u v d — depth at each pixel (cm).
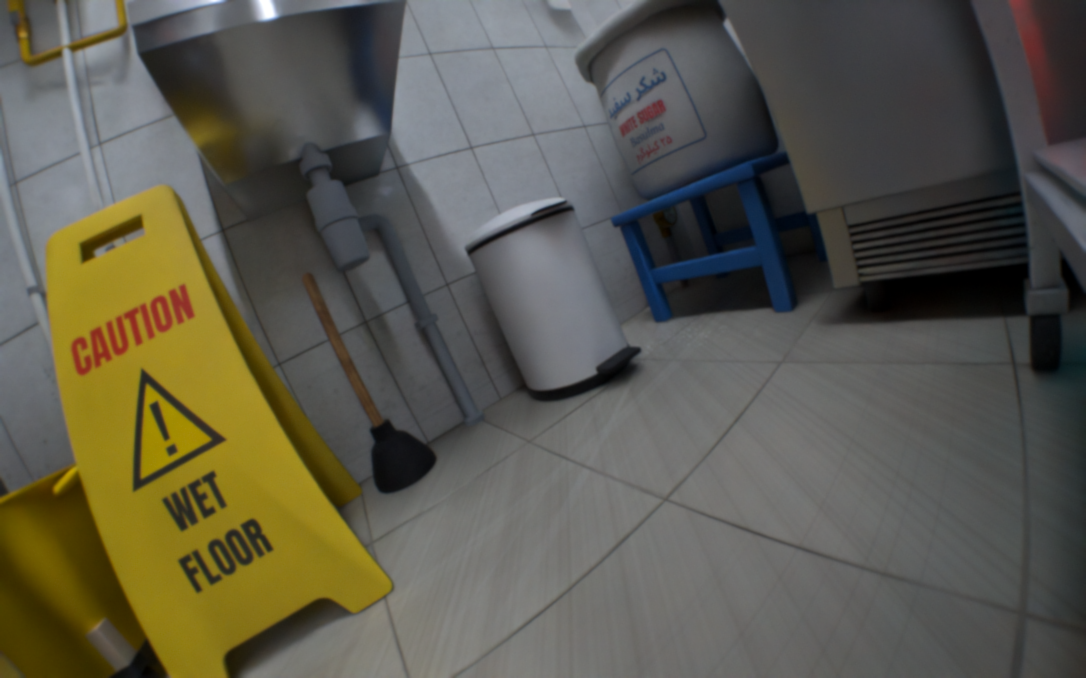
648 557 29.6
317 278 70.0
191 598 26.7
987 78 20.4
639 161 77.6
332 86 47.8
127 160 48.8
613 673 20.3
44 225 40.1
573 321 70.1
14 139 34.9
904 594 15.1
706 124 64.1
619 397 64.2
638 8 59.2
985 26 14.9
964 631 11.0
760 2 34.9
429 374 81.4
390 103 55.9
